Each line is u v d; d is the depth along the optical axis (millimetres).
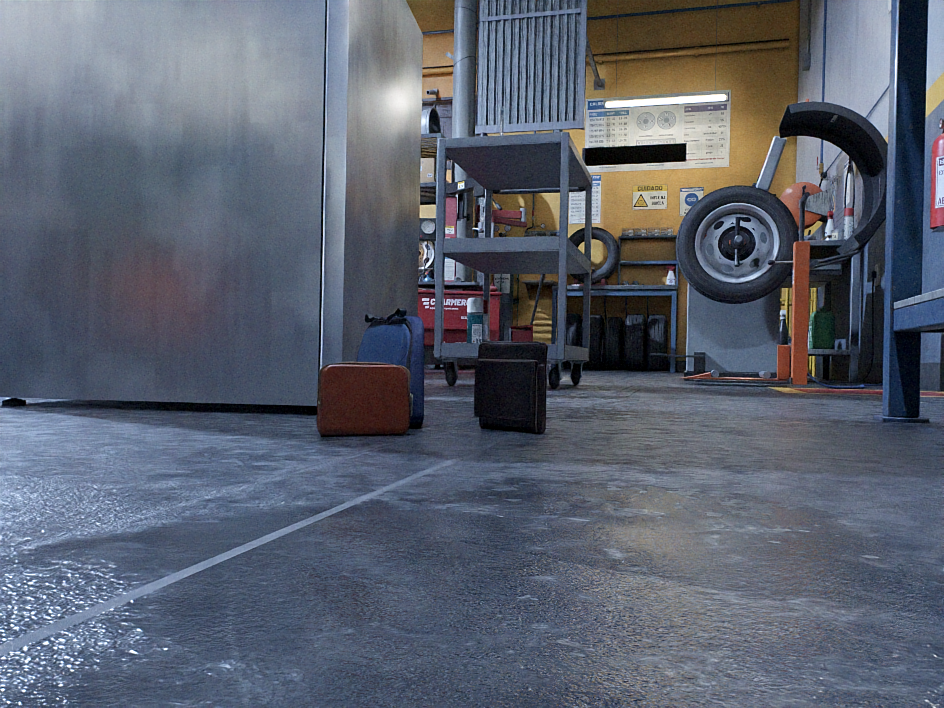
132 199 1374
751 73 8428
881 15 4710
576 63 7514
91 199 1384
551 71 7573
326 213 1328
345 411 980
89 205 1384
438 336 2776
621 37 8769
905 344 1447
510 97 7670
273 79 1342
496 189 3436
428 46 9324
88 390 1382
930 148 3685
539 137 2696
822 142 6414
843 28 5885
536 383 1069
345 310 1337
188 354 1358
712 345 4467
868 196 4231
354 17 1359
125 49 1377
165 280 1365
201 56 1359
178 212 1363
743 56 8450
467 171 3117
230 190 1351
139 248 1371
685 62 8597
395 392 1002
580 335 8665
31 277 1397
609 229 8781
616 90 8777
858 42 5340
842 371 5625
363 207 1433
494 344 1130
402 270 1749
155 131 1369
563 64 7545
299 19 1337
